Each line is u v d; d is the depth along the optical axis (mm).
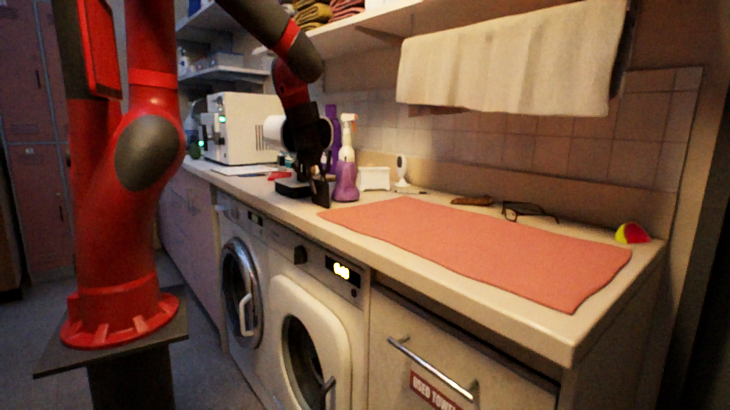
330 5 1291
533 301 526
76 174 621
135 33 766
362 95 1628
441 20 1047
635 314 686
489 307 517
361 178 1263
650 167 834
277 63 906
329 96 1837
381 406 809
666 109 799
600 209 917
